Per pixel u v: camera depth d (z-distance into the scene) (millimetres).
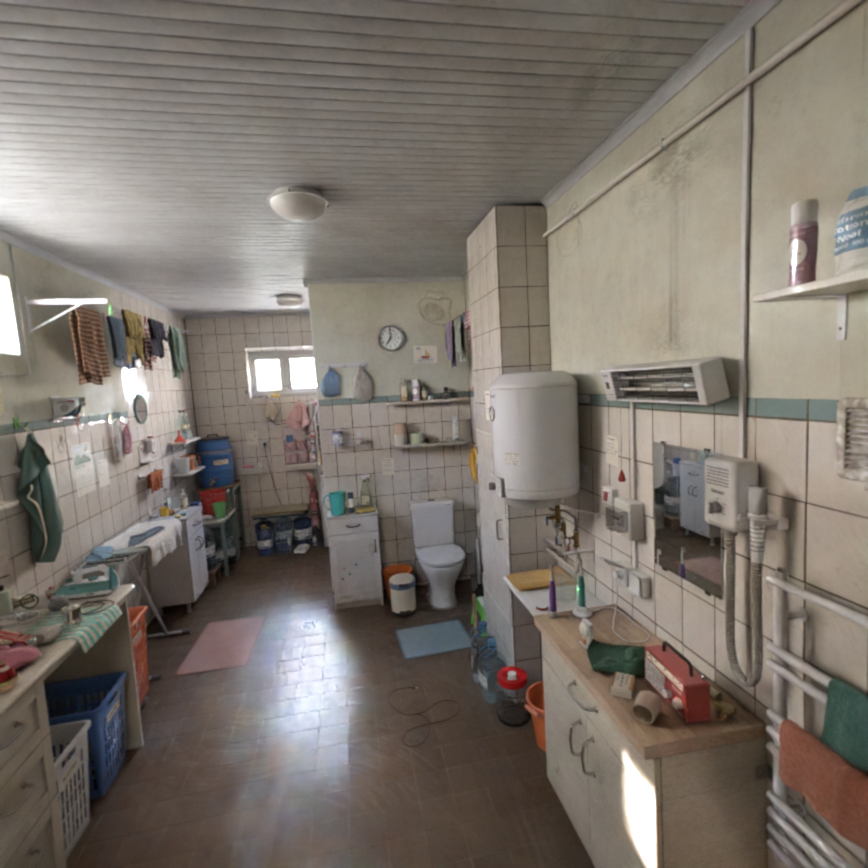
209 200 2374
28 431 2788
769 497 1378
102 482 3554
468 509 4626
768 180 1312
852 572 1170
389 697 2995
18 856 1708
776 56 1238
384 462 4438
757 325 1375
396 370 4384
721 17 1342
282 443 6033
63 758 2040
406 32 1319
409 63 1445
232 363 5846
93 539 3381
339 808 2239
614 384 1910
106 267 3482
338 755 2554
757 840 1480
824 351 1194
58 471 3037
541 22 1313
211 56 1374
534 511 2787
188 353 5750
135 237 2866
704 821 1440
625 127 1870
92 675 2628
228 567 5137
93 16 1219
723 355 1502
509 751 2514
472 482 4607
